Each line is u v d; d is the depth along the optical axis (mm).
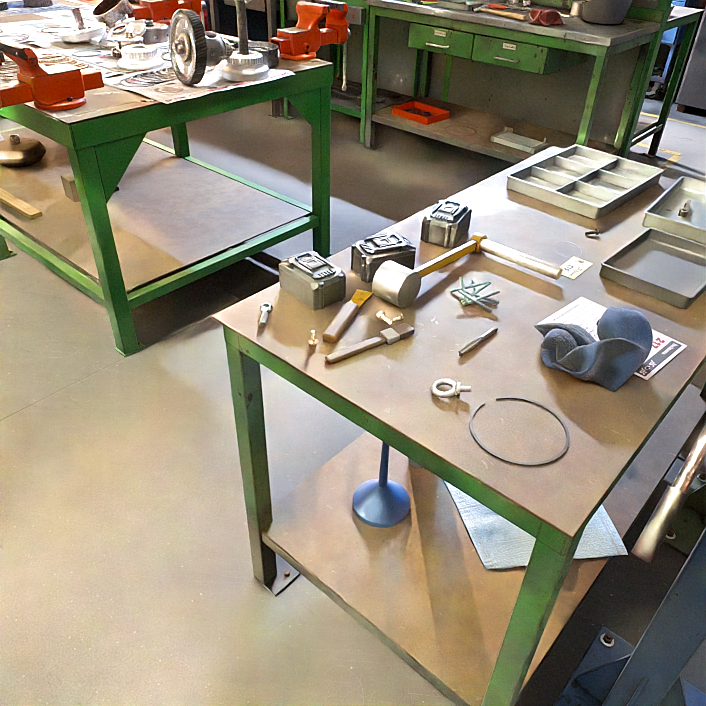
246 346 1113
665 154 4271
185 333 2445
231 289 2713
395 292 1121
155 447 1957
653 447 1711
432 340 1083
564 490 823
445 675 1202
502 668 1020
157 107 1985
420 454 914
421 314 1147
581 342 1022
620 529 1489
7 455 1911
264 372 2268
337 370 1009
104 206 1998
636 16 3345
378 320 1127
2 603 1526
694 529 1751
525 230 1438
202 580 1594
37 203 2840
